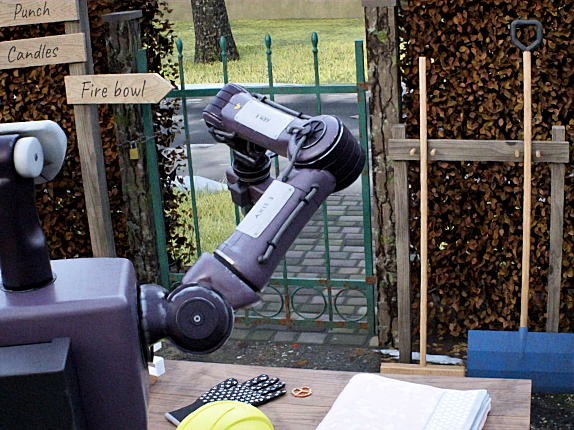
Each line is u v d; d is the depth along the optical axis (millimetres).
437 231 3879
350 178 1276
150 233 4086
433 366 3550
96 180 3809
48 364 1007
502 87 3779
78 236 4357
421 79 3330
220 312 1196
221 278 1205
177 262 4774
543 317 3833
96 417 1137
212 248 5375
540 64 3433
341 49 13883
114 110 3915
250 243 1222
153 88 3498
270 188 1268
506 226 3991
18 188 1098
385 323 3955
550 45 3394
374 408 1921
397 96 3590
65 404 1010
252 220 1247
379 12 3486
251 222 1245
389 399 1961
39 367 1000
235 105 1455
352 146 1266
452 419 1862
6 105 4162
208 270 1207
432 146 3397
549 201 3626
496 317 3915
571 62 3685
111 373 1119
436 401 1937
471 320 4192
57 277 1173
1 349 1050
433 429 1829
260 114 1402
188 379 2200
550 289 3498
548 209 3668
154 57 4334
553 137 3287
